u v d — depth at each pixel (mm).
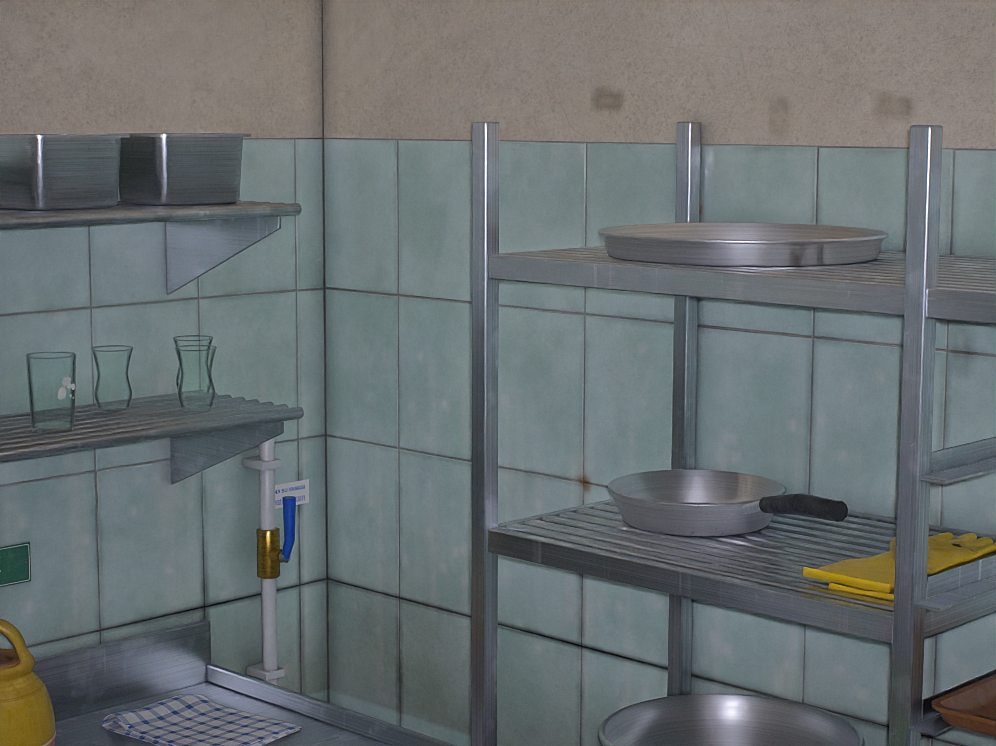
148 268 2876
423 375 2988
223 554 3038
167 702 2853
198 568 3004
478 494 2321
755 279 1999
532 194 2784
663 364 2641
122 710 2873
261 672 3066
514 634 2902
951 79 2281
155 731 2752
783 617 2017
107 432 2562
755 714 2494
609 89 2662
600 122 2680
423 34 2914
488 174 2261
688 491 2459
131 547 2906
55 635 2821
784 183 2467
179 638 2972
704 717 2500
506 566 2899
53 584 2809
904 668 1911
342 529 3165
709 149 2547
